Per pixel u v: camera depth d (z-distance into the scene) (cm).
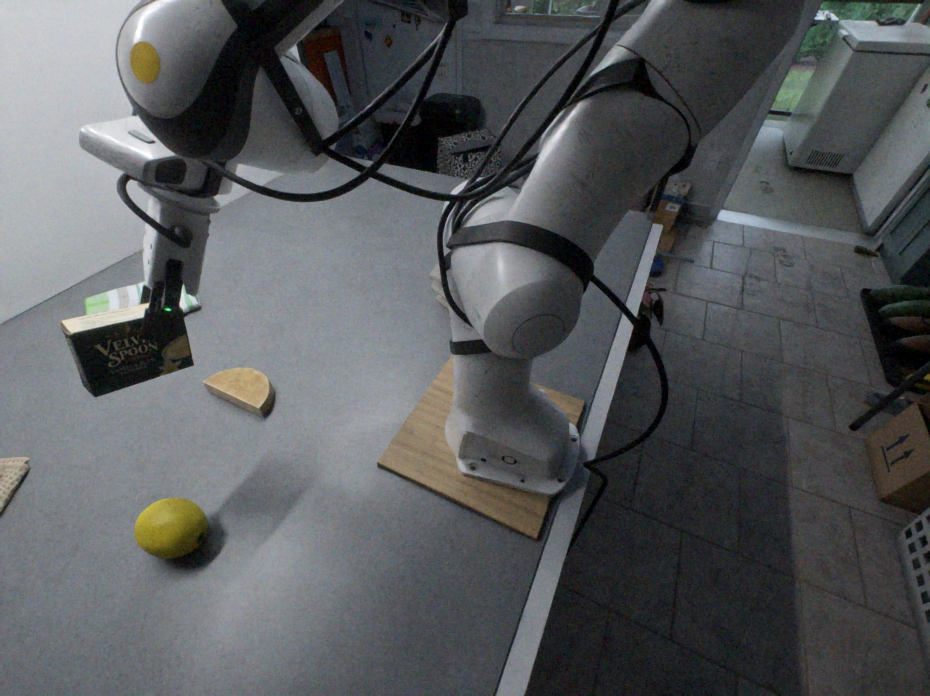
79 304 95.9
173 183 37.3
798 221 273.9
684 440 158.5
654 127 31.6
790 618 117.1
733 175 256.2
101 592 53.2
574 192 34.0
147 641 49.4
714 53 28.9
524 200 35.2
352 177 143.6
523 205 35.1
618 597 121.7
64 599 52.7
